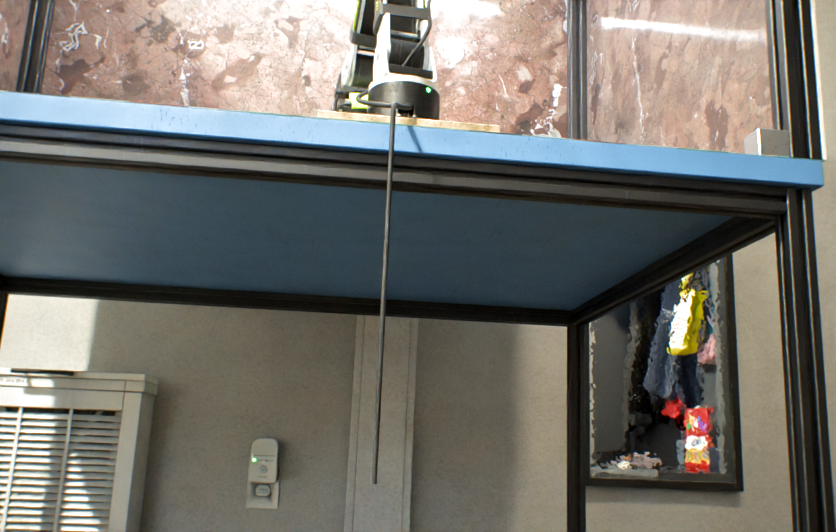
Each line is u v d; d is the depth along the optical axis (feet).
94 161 2.960
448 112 6.500
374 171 3.054
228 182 3.478
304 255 4.721
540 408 6.941
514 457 6.831
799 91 3.353
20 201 3.876
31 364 6.696
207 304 5.827
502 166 3.121
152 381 6.528
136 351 6.785
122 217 4.079
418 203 3.664
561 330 7.109
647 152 3.173
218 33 6.410
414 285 5.434
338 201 3.680
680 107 4.689
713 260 4.029
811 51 3.368
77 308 6.827
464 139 3.091
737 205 3.206
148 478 6.567
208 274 5.342
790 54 3.353
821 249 7.472
